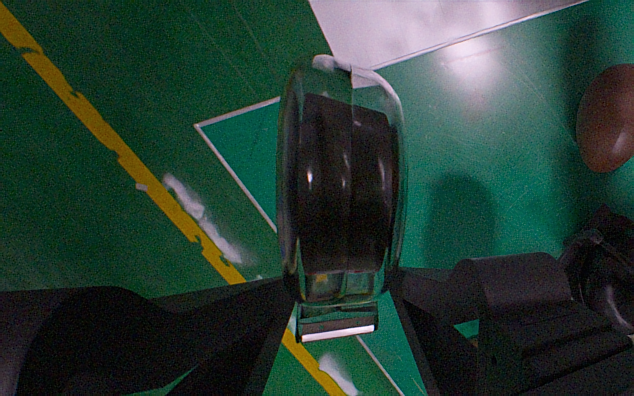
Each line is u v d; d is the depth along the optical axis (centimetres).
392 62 20.1
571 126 23.8
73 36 69.5
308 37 77.5
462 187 23.8
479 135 22.7
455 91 21.4
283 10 74.8
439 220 24.3
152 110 76.6
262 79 78.6
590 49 22.2
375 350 27.2
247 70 77.4
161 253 87.8
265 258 93.6
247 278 94.6
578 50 22.0
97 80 72.8
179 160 81.1
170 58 73.9
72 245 83.1
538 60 21.8
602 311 21.3
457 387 7.2
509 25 20.7
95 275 86.6
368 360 112.4
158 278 89.9
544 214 25.8
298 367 108.0
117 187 80.6
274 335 7.4
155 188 82.2
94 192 80.0
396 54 29.0
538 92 22.5
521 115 22.8
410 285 8.4
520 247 26.5
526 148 23.7
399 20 28.1
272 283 7.4
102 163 78.3
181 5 71.1
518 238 26.1
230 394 5.7
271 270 95.1
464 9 28.8
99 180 79.4
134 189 81.4
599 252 21.7
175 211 84.8
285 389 110.0
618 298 20.2
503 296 5.1
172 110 77.3
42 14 67.5
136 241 85.6
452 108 21.8
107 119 75.6
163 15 71.1
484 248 25.9
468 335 28.5
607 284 20.5
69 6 67.8
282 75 79.1
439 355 7.9
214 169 83.3
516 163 23.9
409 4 27.8
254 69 77.6
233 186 85.5
